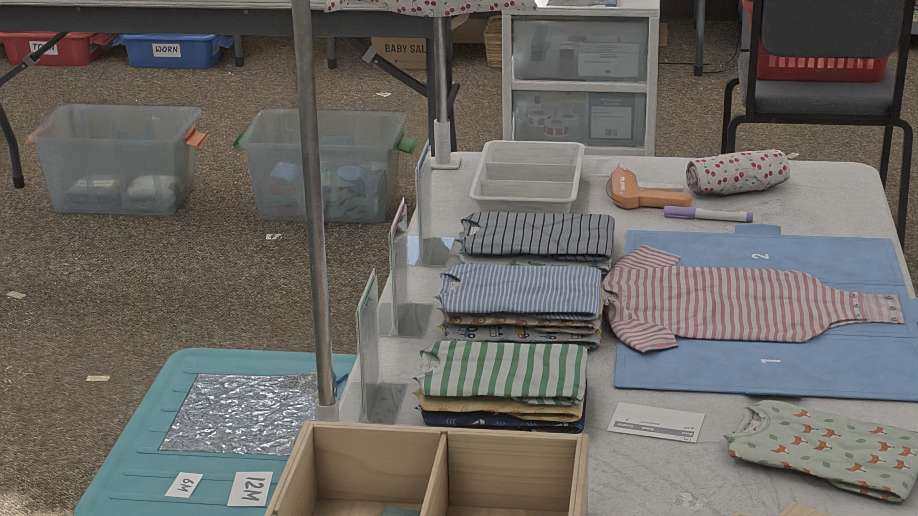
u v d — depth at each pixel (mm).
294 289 3986
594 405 1960
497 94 5336
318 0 3768
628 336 2090
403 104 5263
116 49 5902
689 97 5266
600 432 1901
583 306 2072
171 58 5655
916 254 4098
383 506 1756
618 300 2199
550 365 1925
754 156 2560
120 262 4158
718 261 2324
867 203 2525
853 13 3687
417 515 1727
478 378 1899
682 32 5946
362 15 3815
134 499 2518
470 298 2098
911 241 4172
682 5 6071
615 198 2532
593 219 2384
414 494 1754
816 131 4945
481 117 5129
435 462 1669
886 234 2413
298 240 4263
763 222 2465
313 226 1718
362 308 1878
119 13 3894
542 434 1708
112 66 5712
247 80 5531
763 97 3870
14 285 4043
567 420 1876
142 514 2481
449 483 1742
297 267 4106
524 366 1924
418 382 1900
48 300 3959
